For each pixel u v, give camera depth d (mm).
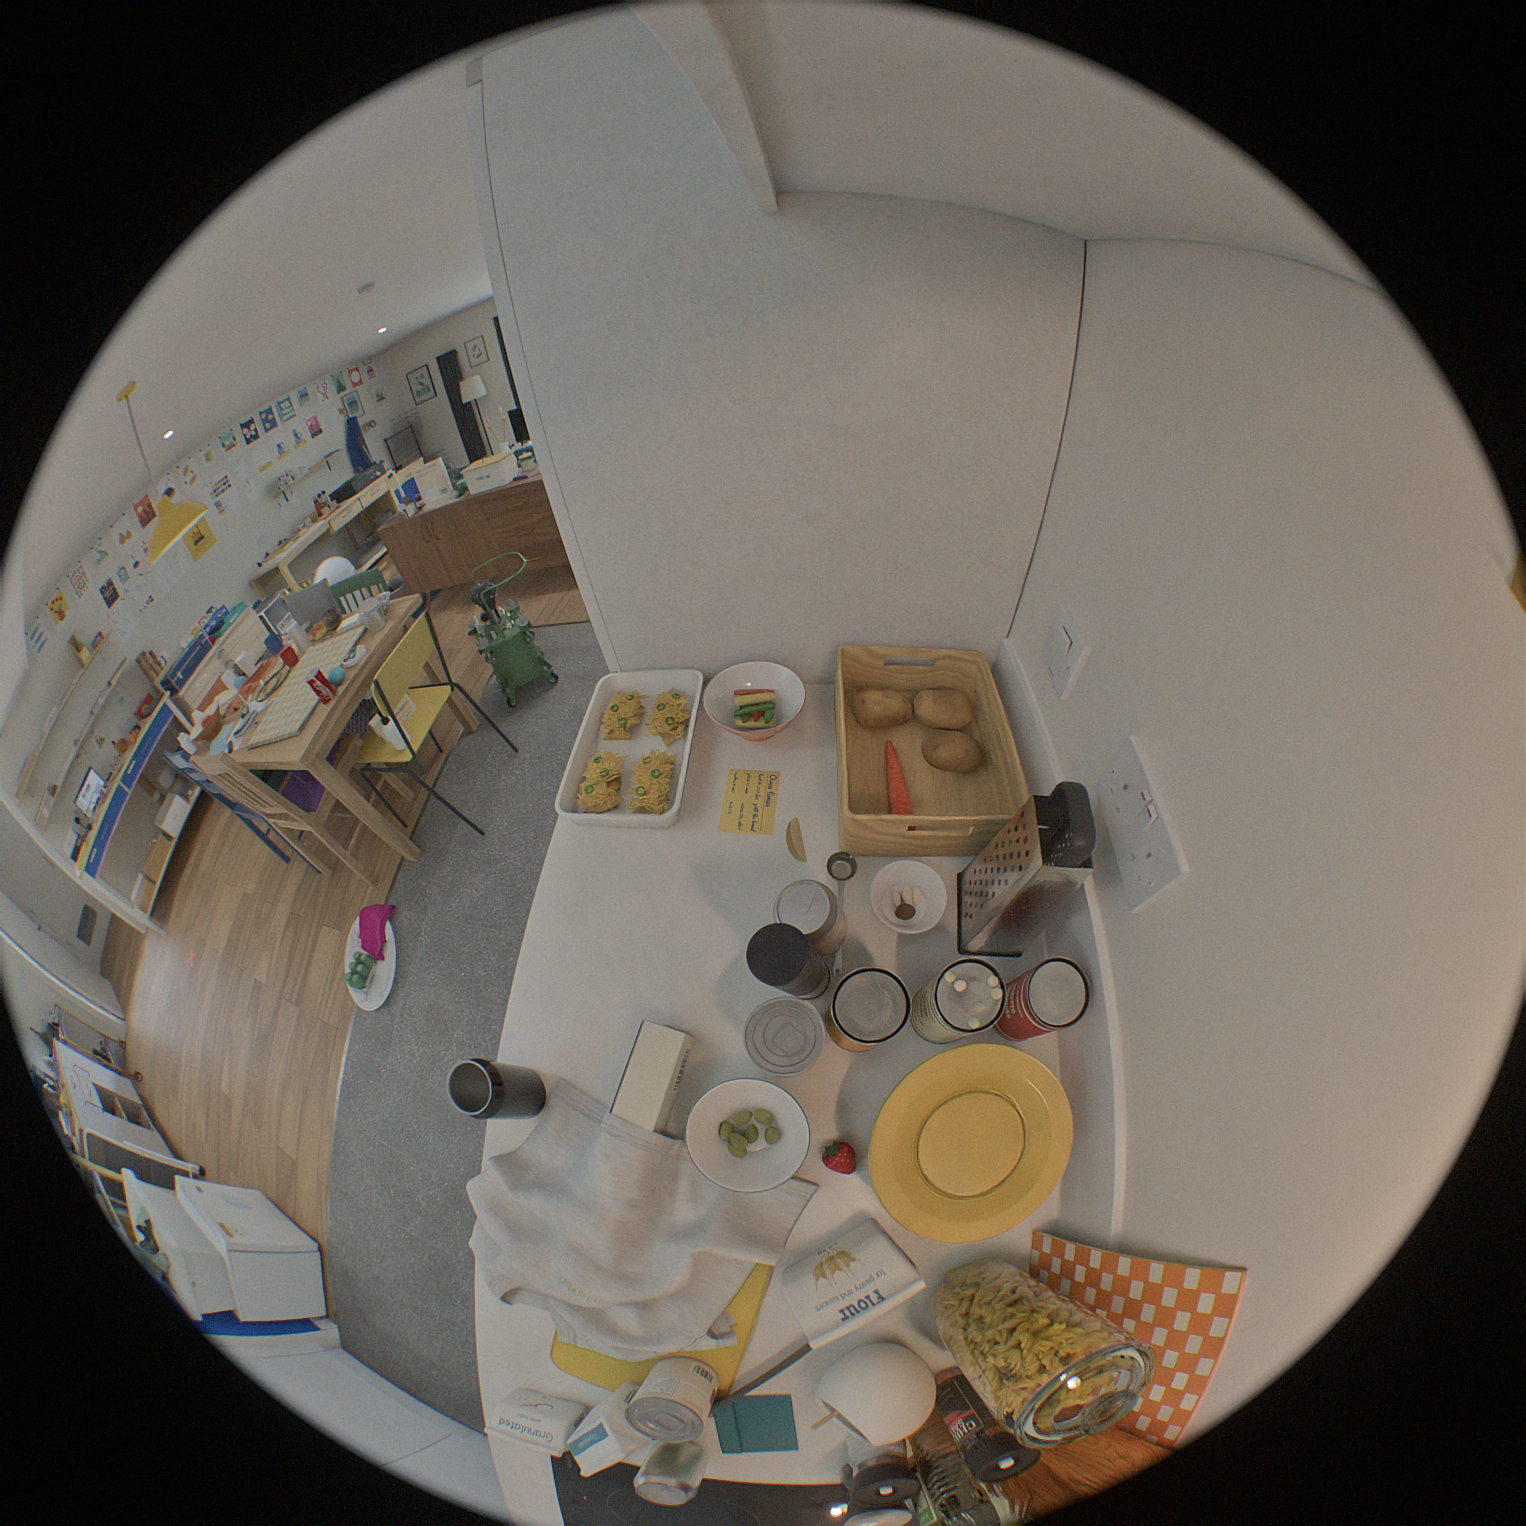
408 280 1226
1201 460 212
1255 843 212
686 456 497
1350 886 121
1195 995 250
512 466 2167
